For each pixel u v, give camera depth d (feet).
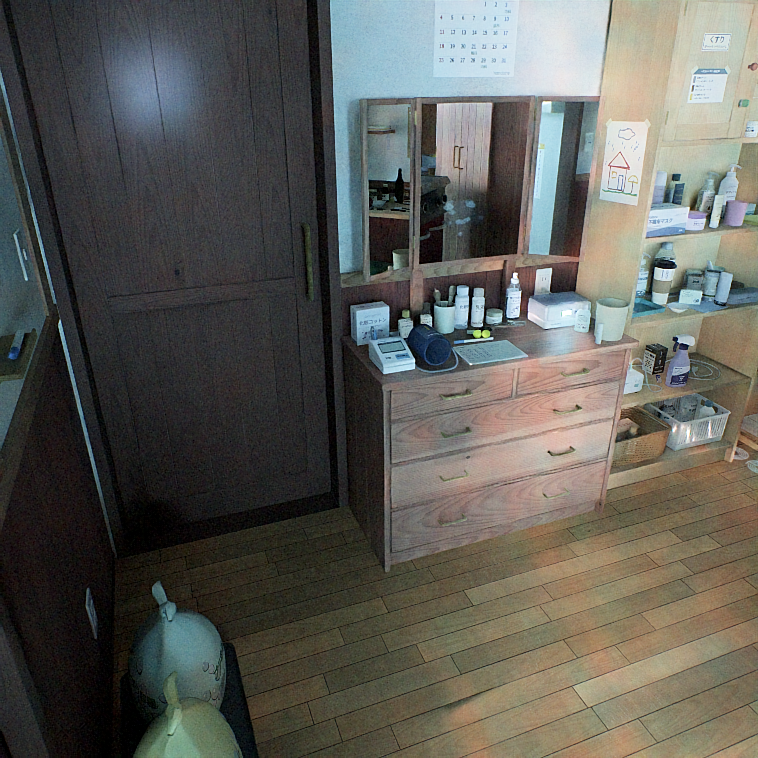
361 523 7.997
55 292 6.152
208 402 7.597
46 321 5.749
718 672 6.049
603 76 7.271
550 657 6.224
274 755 5.336
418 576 7.264
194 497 8.017
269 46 6.304
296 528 8.071
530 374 6.914
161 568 7.421
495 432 7.071
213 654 5.401
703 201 8.202
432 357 6.761
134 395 7.238
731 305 8.218
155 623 5.296
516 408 7.039
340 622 6.652
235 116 6.447
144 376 7.190
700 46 6.423
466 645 6.365
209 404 7.612
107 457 7.105
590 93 7.385
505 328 7.606
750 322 8.672
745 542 7.753
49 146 5.952
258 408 7.869
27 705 3.311
